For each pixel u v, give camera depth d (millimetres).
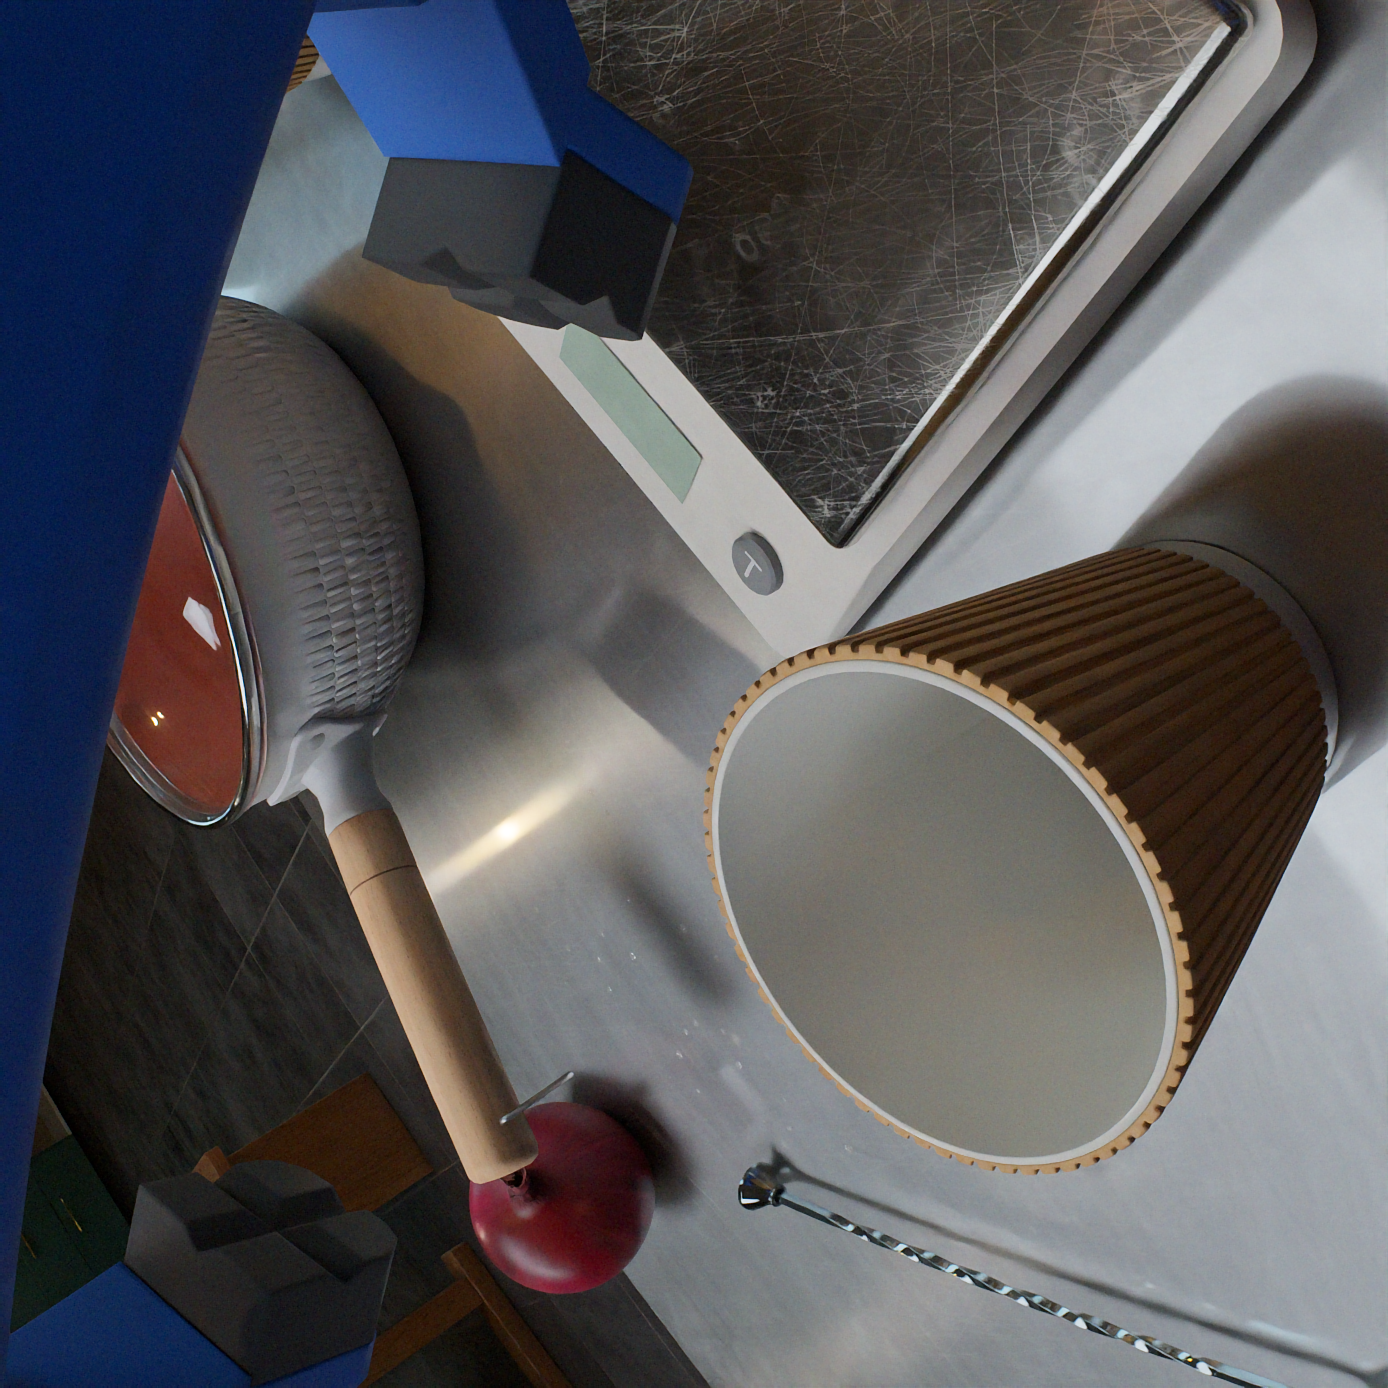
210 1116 4084
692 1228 559
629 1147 543
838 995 278
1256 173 250
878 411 299
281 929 2980
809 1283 512
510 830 539
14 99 51
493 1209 535
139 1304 105
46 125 53
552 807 512
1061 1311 398
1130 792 199
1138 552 278
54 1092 5754
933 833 302
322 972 2901
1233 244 260
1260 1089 330
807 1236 500
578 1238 519
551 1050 584
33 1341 101
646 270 104
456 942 608
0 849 61
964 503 333
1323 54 231
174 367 63
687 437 362
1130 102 231
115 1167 5712
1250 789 228
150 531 65
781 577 358
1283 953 312
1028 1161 238
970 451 299
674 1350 2426
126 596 64
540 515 453
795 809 279
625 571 433
